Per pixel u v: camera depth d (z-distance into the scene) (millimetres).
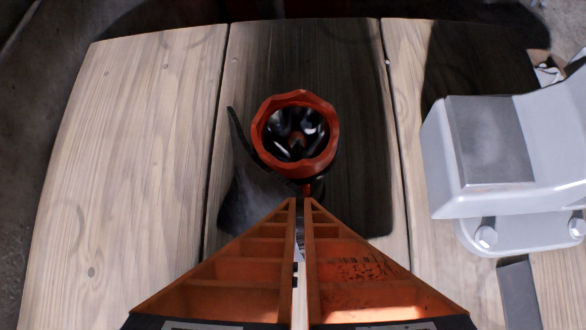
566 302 264
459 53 390
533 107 244
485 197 230
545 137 231
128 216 335
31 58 331
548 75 741
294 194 169
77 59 426
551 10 1616
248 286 85
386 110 363
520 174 224
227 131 366
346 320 86
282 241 113
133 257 317
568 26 1560
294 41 411
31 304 299
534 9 1619
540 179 224
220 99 384
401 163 351
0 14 279
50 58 366
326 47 404
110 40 444
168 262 313
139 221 332
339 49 401
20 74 316
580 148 208
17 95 314
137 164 358
